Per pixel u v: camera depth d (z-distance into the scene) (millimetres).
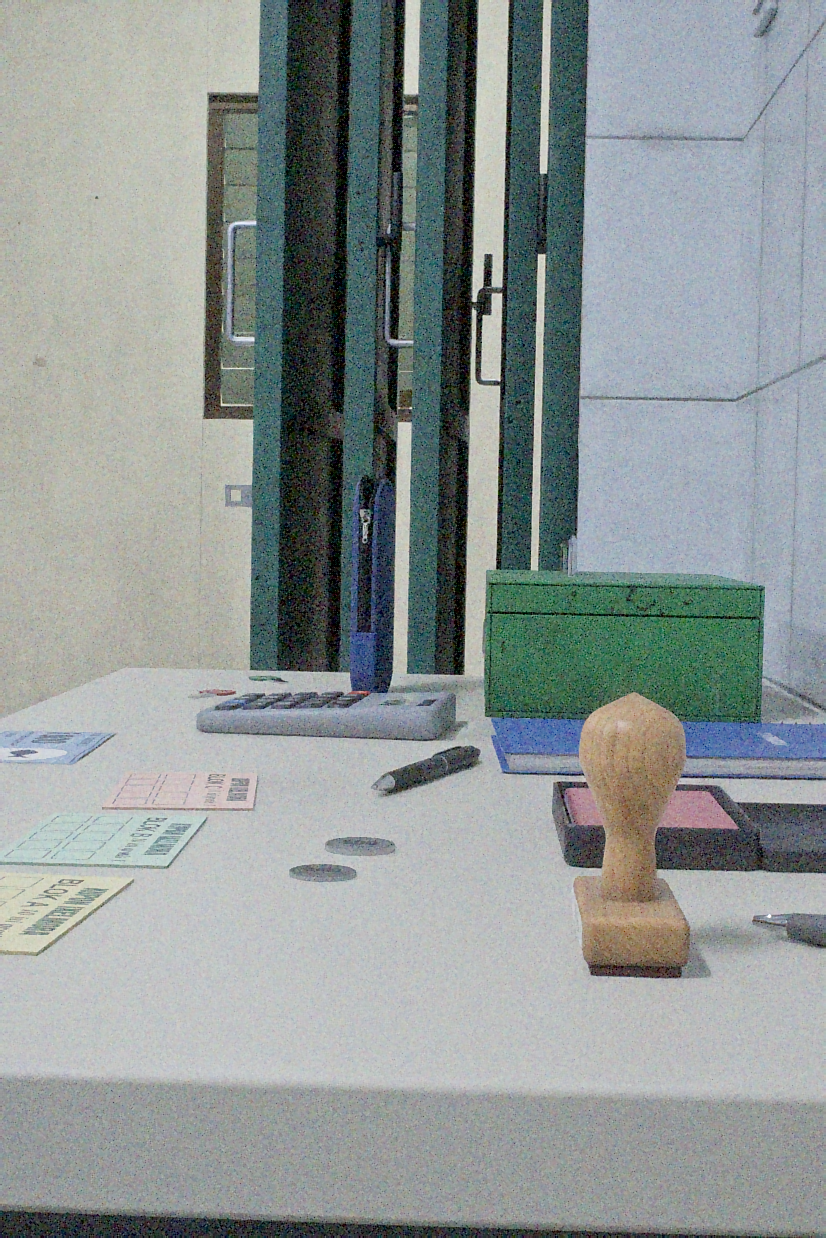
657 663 1124
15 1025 428
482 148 4740
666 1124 391
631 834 505
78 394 4817
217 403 4835
